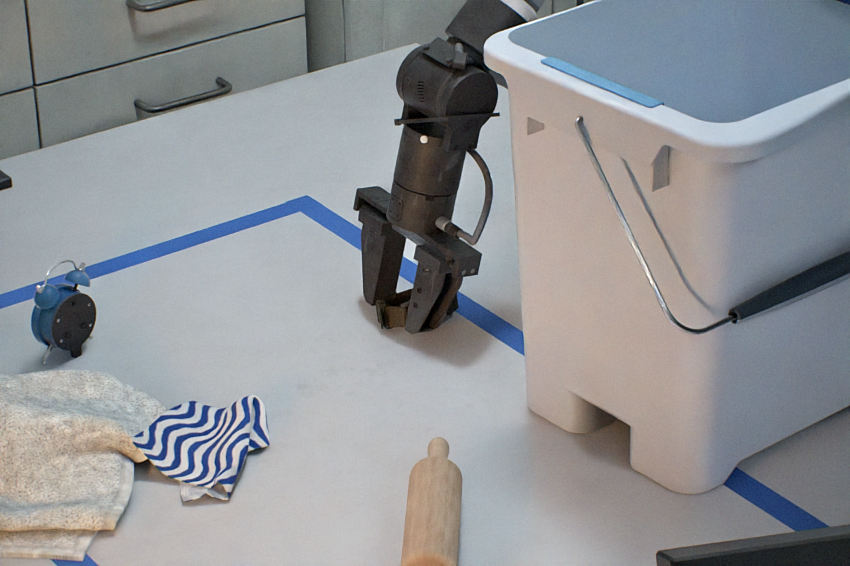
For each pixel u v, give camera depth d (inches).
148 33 122.42
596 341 72.37
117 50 121.71
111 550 69.98
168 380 78.97
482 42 77.12
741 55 78.09
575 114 67.54
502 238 88.00
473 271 78.70
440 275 78.95
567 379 74.35
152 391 78.34
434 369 79.28
